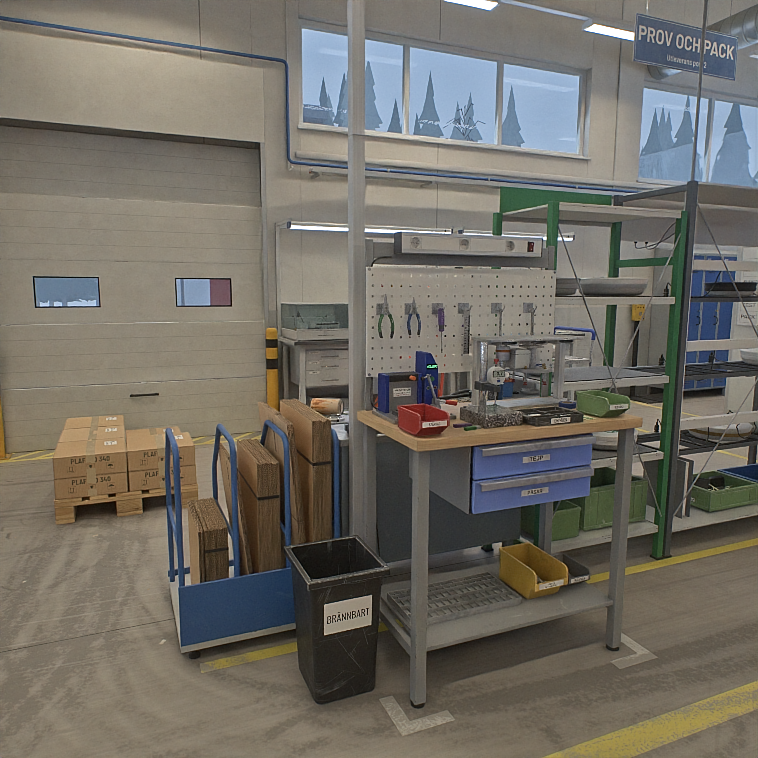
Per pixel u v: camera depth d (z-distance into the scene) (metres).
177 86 5.169
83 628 2.452
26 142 4.968
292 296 6.047
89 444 3.795
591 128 7.165
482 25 6.449
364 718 1.942
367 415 2.202
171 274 5.449
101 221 5.216
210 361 5.639
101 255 5.251
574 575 2.458
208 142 5.553
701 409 7.054
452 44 6.405
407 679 2.137
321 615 1.941
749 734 1.877
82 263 5.162
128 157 5.272
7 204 4.936
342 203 6.118
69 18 5.011
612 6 7.050
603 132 7.239
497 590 2.339
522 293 2.470
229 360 5.705
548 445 2.010
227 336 5.668
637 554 3.159
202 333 5.577
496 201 6.801
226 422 5.726
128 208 5.284
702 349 3.074
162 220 5.402
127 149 5.260
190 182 5.493
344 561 2.238
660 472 3.046
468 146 6.546
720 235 3.641
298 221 5.970
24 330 5.022
